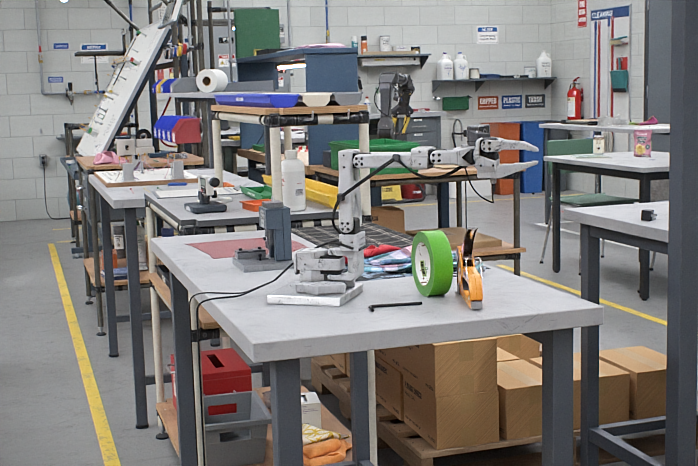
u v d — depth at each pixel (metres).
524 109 11.693
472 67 11.437
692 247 1.875
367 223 2.799
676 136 1.858
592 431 3.072
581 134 11.201
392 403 3.517
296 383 1.623
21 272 7.226
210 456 3.013
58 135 10.189
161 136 5.807
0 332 5.428
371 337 1.619
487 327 1.679
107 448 3.620
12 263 7.619
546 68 11.486
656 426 3.171
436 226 8.915
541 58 11.487
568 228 8.572
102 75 10.246
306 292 1.834
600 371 3.374
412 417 3.355
